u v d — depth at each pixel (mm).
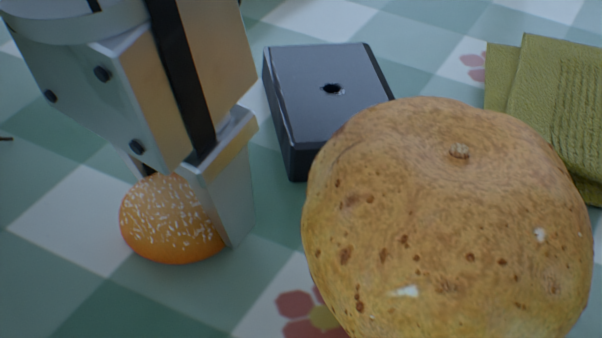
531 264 277
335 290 288
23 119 444
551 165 305
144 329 338
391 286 271
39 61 292
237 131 316
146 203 362
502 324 271
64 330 331
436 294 267
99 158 424
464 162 305
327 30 559
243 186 351
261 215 404
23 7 238
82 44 255
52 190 400
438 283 267
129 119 277
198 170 305
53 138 433
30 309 337
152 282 360
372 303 273
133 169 370
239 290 363
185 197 364
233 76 306
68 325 334
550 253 283
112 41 251
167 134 286
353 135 319
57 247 369
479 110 329
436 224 274
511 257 273
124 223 369
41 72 299
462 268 268
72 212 389
